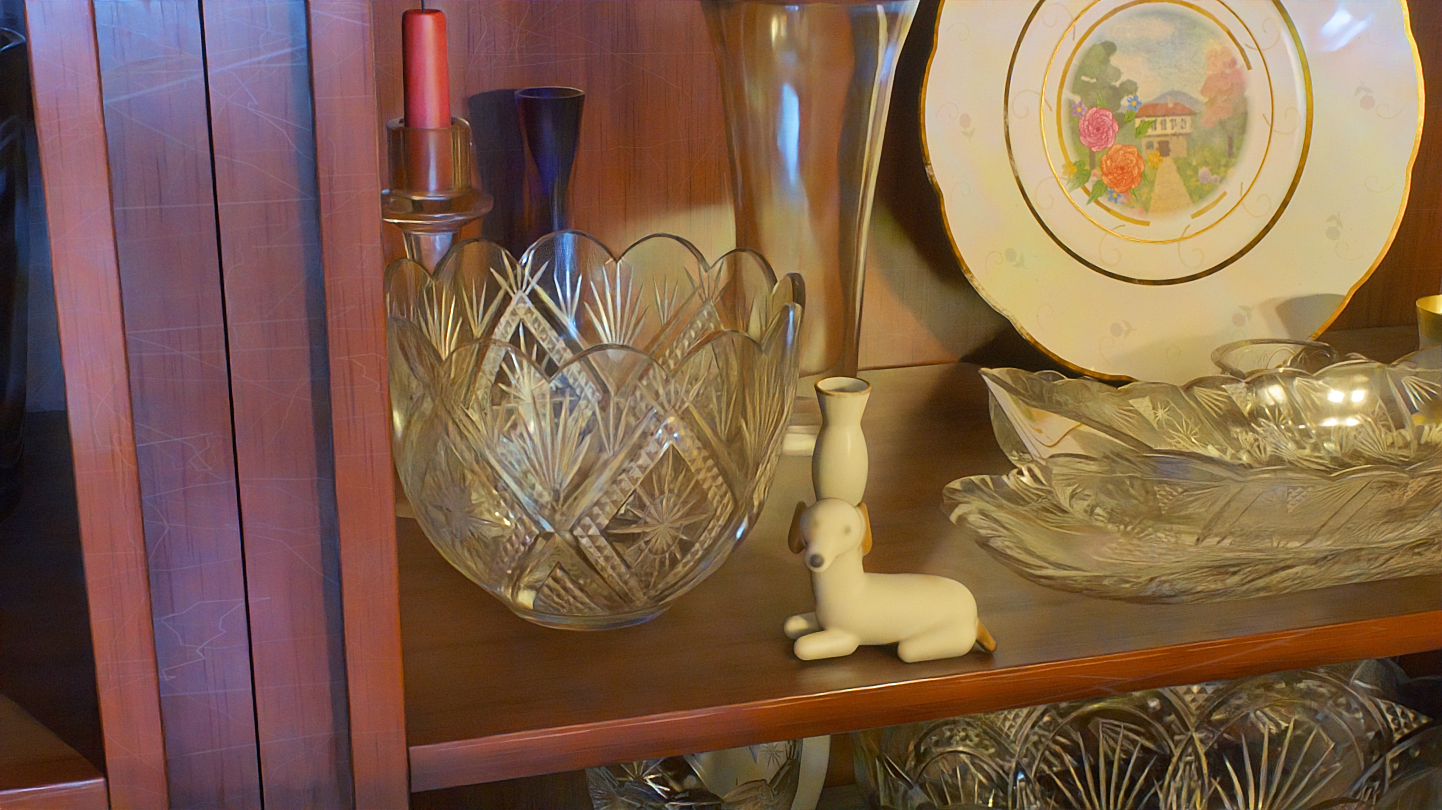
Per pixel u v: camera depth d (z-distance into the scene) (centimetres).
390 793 61.1
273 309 55.9
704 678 67.4
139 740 58.0
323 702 60.5
